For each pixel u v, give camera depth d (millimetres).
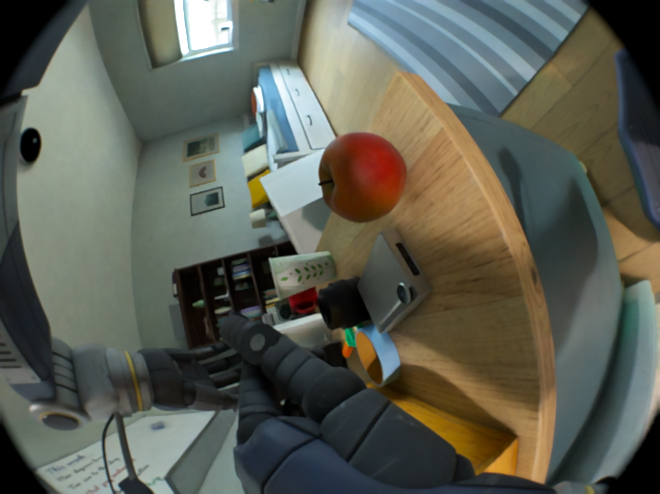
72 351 92
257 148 2816
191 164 2806
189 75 2094
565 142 382
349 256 331
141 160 2668
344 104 1738
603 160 258
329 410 56
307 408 60
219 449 469
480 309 123
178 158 2796
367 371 301
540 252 120
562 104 325
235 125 3152
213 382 232
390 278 201
